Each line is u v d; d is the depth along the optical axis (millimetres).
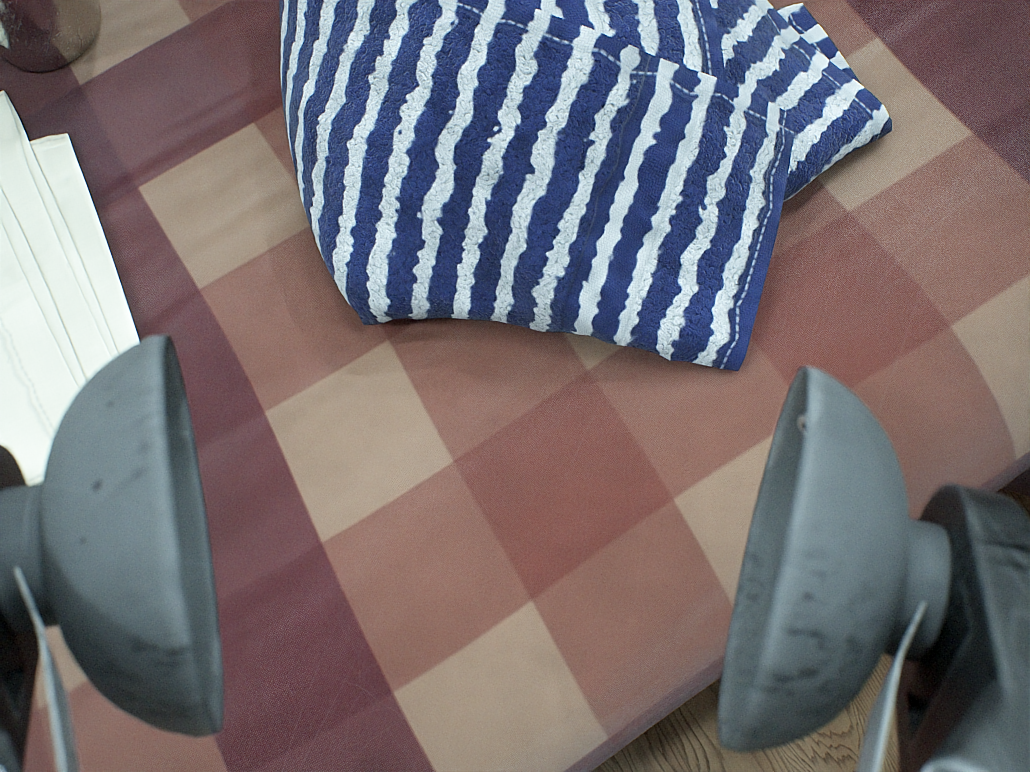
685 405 276
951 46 306
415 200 266
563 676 261
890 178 296
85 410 73
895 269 280
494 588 267
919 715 81
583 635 262
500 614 264
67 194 322
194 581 100
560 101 245
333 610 272
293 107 284
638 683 265
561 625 262
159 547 66
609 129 251
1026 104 293
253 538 287
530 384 292
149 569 66
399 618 268
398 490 285
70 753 64
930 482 270
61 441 73
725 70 270
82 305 308
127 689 70
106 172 328
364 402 298
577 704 262
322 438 295
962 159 292
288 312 308
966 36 305
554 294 270
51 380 300
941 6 309
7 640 76
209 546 104
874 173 299
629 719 269
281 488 292
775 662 69
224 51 337
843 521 70
